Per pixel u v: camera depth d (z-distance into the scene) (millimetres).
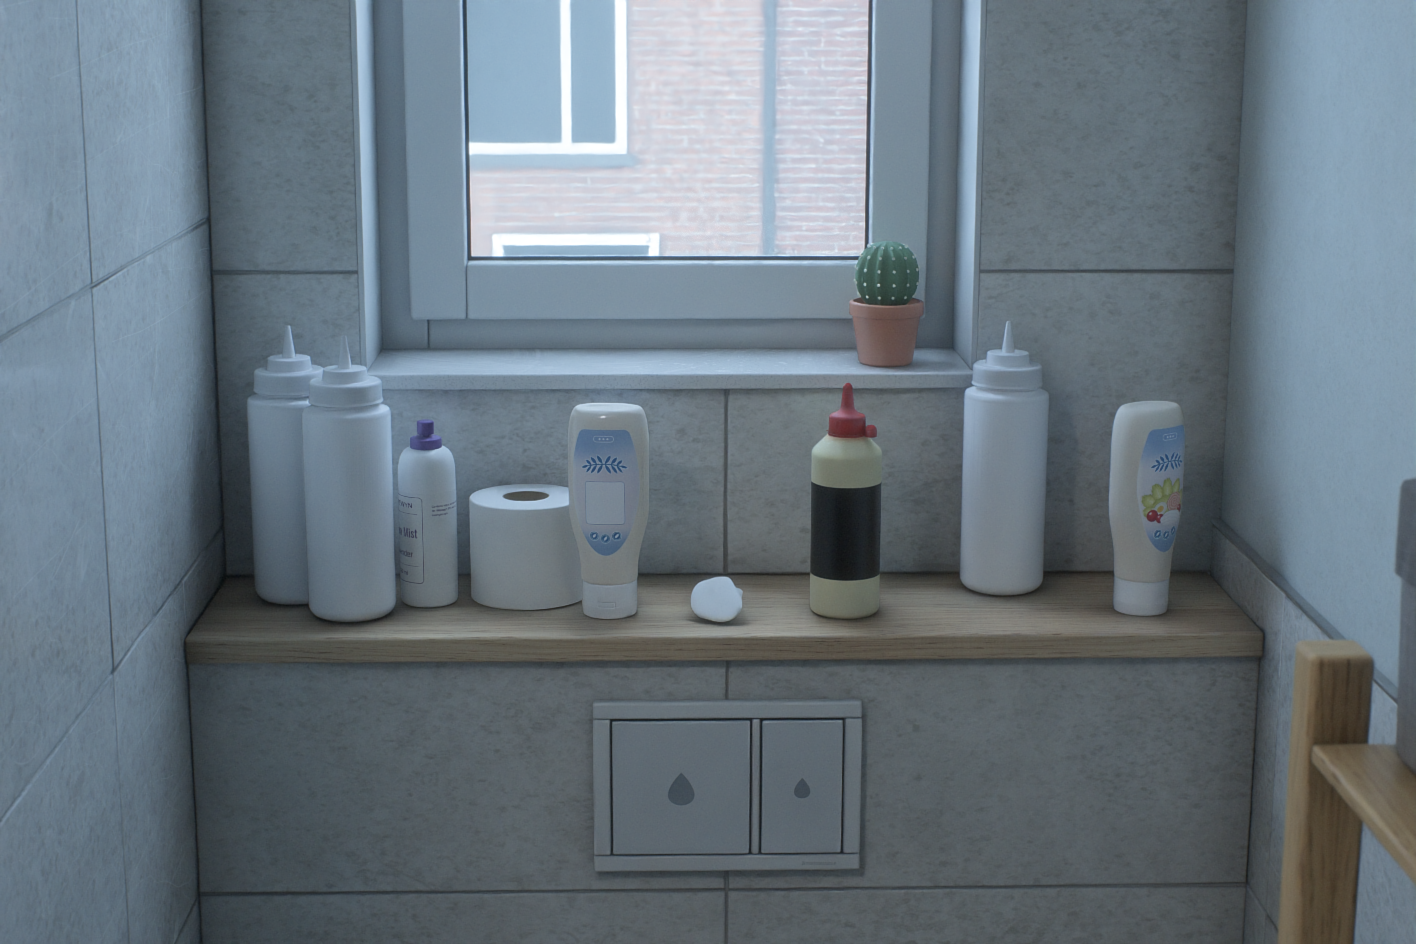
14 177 1505
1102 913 2147
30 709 1540
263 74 2153
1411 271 1703
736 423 2239
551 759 2098
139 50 1879
